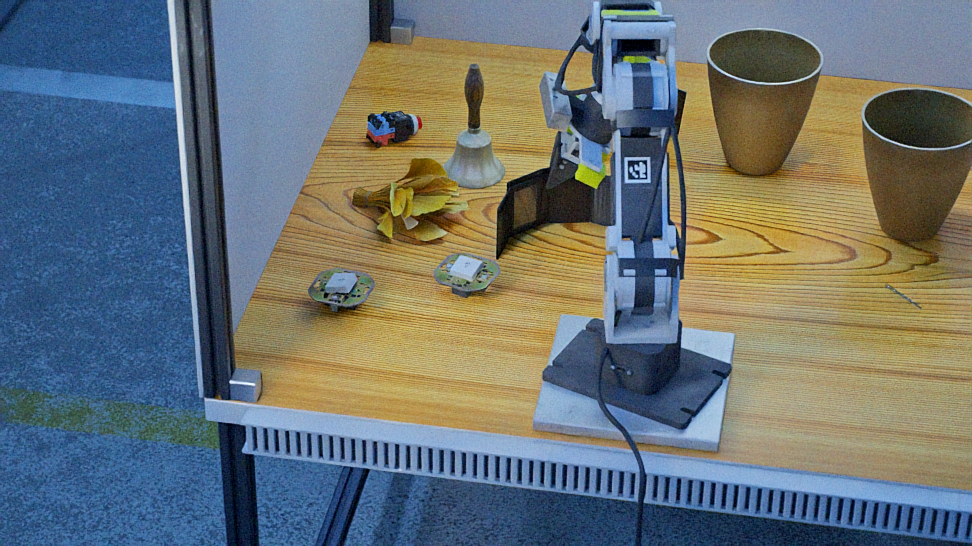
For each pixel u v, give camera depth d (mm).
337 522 3225
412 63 3180
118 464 3662
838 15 3110
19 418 3757
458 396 2551
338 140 3006
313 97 2917
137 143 4483
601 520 3563
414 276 2746
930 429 2512
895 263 2782
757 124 2870
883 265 2778
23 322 3981
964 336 2658
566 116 2699
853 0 3093
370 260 2773
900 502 2413
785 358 2618
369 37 3225
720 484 2443
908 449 2483
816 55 2904
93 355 3904
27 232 4217
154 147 4472
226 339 2493
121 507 3575
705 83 3143
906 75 3143
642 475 2424
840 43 3133
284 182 2810
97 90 4650
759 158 2916
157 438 3718
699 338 2622
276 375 2579
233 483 2629
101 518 3552
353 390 2558
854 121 3063
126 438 3718
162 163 4423
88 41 4824
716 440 2467
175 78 2310
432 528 3542
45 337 3945
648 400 2509
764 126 2871
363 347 2626
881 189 2776
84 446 3699
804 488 2430
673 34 2496
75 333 3956
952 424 2520
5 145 4471
